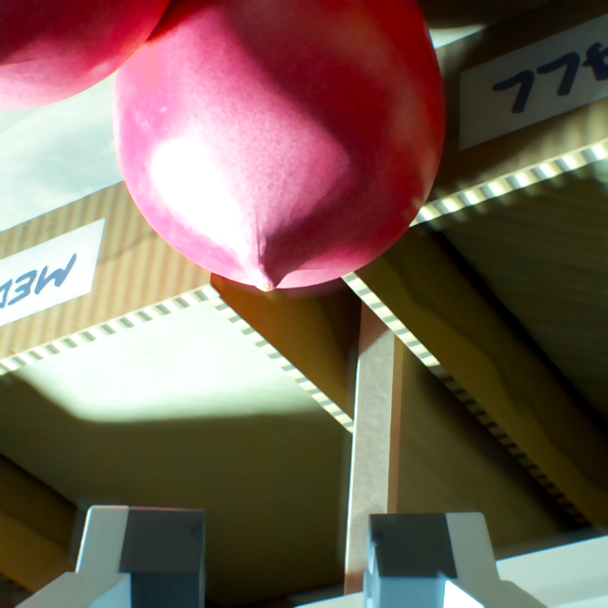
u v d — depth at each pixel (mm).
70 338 449
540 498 511
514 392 488
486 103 399
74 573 175
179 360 526
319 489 590
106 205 477
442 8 414
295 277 355
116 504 611
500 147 386
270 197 337
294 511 605
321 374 464
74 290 459
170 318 507
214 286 425
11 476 596
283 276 342
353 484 432
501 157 384
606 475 539
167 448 574
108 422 562
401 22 347
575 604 364
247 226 339
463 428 475
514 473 499
